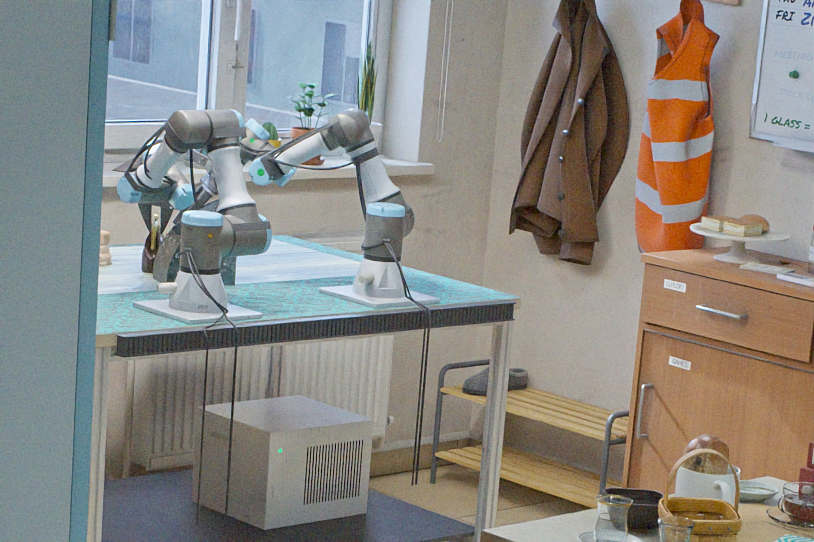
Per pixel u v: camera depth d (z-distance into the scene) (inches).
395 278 222.53
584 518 167.61
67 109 66.98
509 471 285.41
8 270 66.90
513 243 293.40
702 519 163.81
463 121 288.49
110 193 253.91
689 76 264.77
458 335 296.99
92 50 67.24
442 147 287.06
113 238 255.64
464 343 298.11
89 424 70.41
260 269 233.70
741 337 249.95
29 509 69.46
